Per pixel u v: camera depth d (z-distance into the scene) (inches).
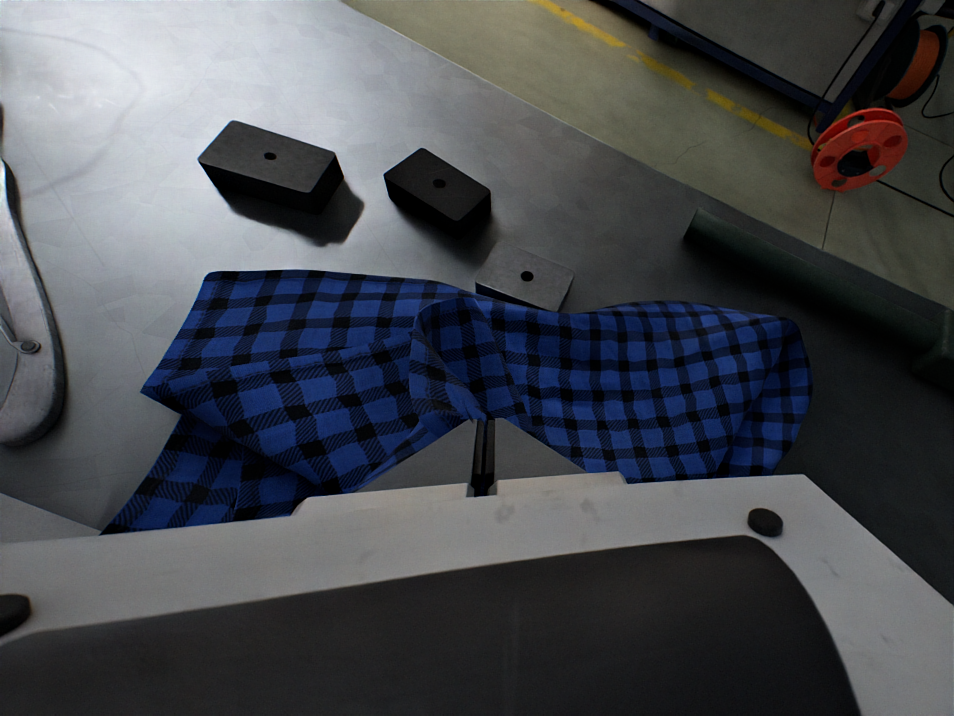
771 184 70.67
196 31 11.53
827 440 11.16
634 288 11.65
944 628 2.83
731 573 2.14
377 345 8.57
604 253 11.89
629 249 12.17
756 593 2.07
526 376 9.35
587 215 12.29
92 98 10.16
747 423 10.49
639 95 71.48
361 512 3.23
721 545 2.37
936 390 12.77
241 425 7.18
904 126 86.91
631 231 12.46
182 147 10.18
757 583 2.12
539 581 2.00
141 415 7.99
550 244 11.56
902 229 73.79
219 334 8.46
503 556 2.93
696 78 77.19
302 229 10.05
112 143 9.85
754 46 72.82
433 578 2.03
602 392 9.84
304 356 8.00
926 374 12.56
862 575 3.14
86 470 7.53
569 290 10.96
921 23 106.20
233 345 8.34
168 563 2.74
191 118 10.53
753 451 10.02
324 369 8.01
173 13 11.58
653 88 73.11
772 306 12.60
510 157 12.45
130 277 8.85
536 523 3.25
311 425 7.42
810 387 10.82
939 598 3.05
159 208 9.51
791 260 12.28
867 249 69.67
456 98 12.84
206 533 2.97
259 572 2.71
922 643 2.70
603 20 76.95
